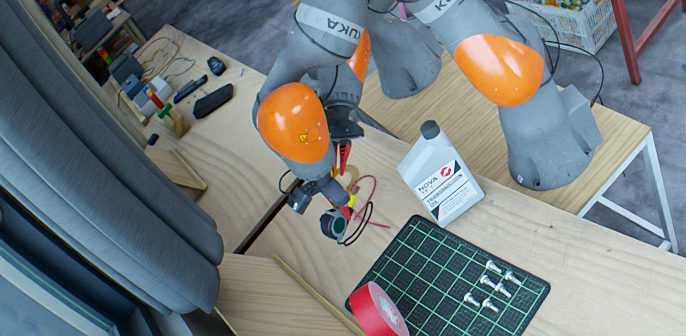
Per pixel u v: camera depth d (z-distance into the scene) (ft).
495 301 3.641
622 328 3.377
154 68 7.516
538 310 3.558
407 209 4.362
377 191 4.561
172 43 8.005
